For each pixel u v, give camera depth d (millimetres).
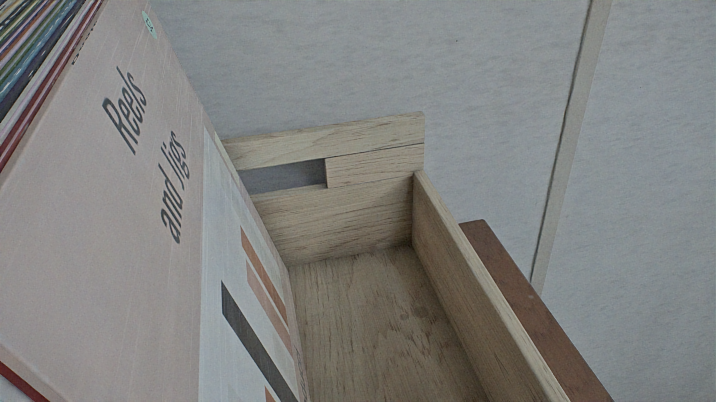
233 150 468
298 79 503
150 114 283
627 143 646
